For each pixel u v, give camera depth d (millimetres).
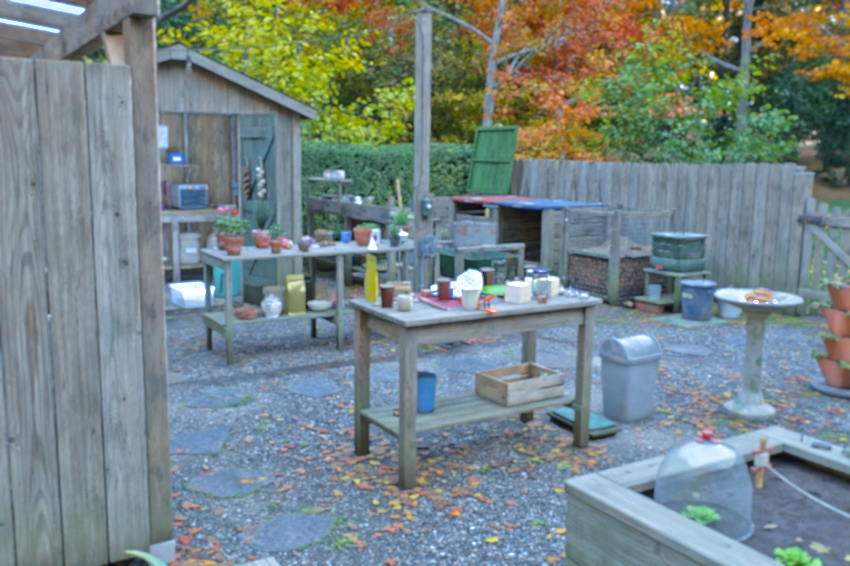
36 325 2728
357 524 3458
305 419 4797
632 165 9698
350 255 9476
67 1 3350
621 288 8598
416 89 6424
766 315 4832
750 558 2179
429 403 4103
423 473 3993
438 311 3875
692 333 7253
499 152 11594
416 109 6445
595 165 10231
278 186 8409
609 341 4806
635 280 8694
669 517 2420
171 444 4345
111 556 2970
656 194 9417
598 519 2568
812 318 8010
